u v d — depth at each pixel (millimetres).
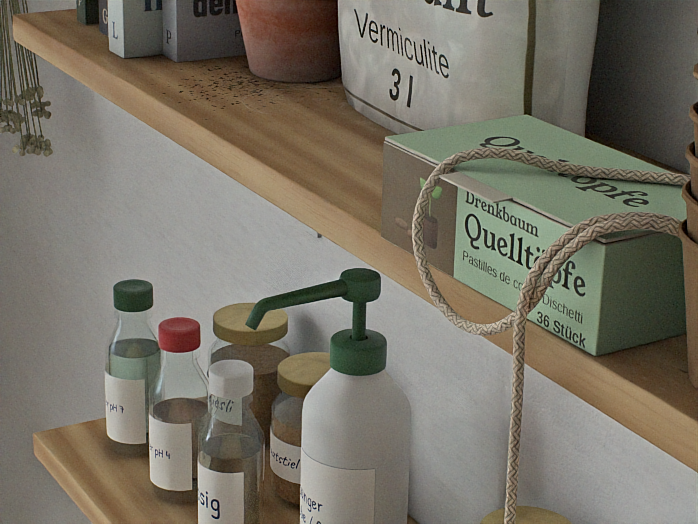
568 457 1056
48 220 1864
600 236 666
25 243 1948
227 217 1447
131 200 1636
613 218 667
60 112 1774
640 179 730
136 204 1627
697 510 953
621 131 959
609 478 1022
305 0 1039
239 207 1423
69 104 1746
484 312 741
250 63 1083
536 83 874
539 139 789
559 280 691
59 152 1796
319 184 880
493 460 1134
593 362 677
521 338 686
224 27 1121
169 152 1536
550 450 1073
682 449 636
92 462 1312
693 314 638
